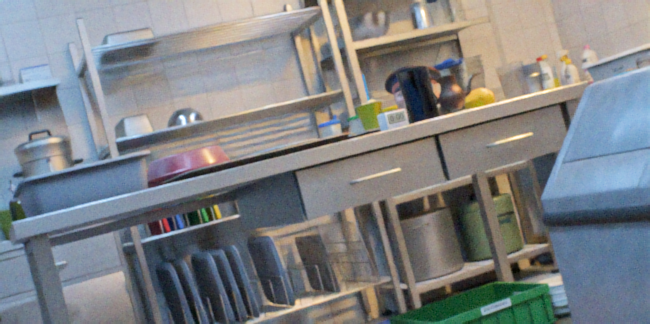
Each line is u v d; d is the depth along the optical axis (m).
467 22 4.625
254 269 4.545
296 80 4.724
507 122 2.454
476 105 2.824
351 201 2.266
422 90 2.564
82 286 3.666
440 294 4.909
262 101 4.645
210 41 4.406
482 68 4.690
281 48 4.711
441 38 5.025
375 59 4.902
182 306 3.925
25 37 4.250
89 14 4.368
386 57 4.927
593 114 1.701
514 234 4.685
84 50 3.858
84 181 2.154
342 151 2.238
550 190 1.709
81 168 2.138
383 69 4.914
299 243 4.489
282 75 4.698
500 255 3.083
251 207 2.645
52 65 4.283
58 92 4.280
